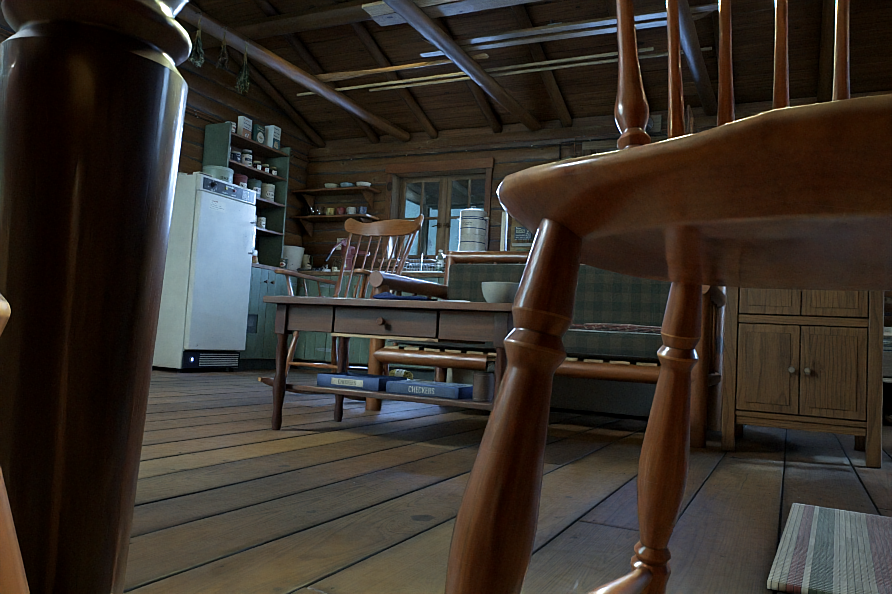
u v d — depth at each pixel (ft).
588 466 6.743
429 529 4.241
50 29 0.782
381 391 7.741
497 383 6.760
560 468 6.533
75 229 0.772
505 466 1.204
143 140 0.817
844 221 0.974
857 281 1.679
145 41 0.835
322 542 3.809
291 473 5.604
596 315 11.187
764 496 5.783
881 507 5.619
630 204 1.091
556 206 1.214
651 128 18.329
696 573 3.663
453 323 7.048
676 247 1.305
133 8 0.804
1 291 0.769
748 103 17.730
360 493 5.056
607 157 1.043
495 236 20.215
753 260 1.420
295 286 20.595
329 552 3.641
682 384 2.016
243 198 17.692
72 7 0.783
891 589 3.481
